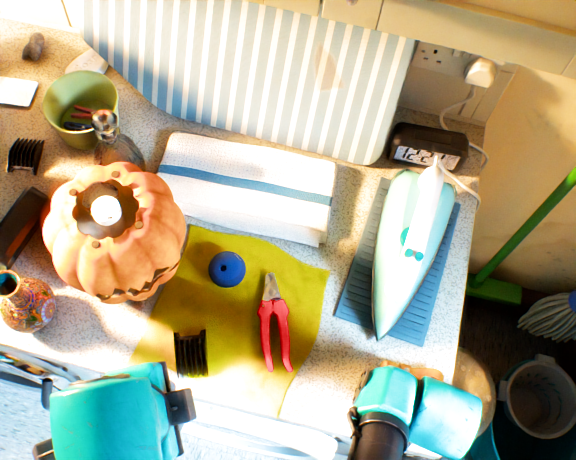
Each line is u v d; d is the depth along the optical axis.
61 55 1.215
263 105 1.110
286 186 1.106
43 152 1.129
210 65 1.084
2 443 1.774
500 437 1.856
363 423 0.723
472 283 1.698
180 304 1.032
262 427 1.205
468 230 1.114
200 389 0.980
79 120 1.154
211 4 1.019
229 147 1.123
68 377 1.399
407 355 1.019
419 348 1.025
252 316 1.031
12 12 1.234
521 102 1.138
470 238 1.108
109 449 0.477
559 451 1.693
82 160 1.126
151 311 1.025
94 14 1.070
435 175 0.984
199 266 1.059
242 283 1.052
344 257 1.081
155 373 0.611
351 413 0.735
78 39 1.232
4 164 1.115
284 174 1.111
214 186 1.097
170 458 0.595
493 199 1.458
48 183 1.105
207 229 1.086
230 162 1.118
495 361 1.952
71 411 0.483
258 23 1.022
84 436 0.478
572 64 0.601
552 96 1.103
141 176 0.896
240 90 1.101
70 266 0.865
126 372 0.610
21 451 1.768
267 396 0.980
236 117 1.135
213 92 1.114
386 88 1.044
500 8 0.573
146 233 0.862
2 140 1.134
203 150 1.122
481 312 2.013
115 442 0.479
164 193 0.919
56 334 1.000
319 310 1.040
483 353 1.960
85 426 0.479
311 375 0.998
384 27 0.621
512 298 1.711
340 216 1.111
